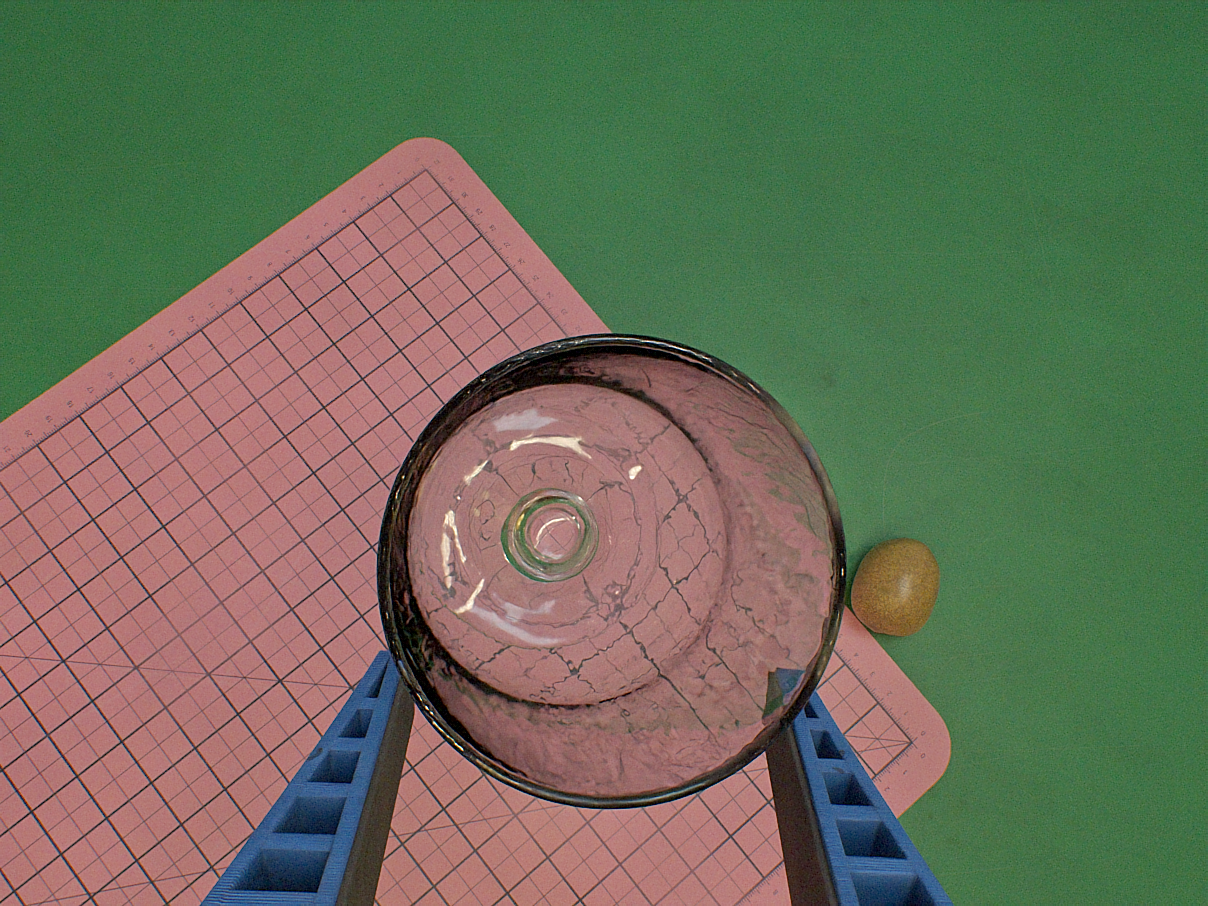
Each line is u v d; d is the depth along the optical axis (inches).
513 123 22.49
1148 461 21.48
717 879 19.31
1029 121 23.02
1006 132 22.94
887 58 23.21
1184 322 22.16
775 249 22.13
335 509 20.46
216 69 22.46
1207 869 19.82
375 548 20.33
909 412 21.49
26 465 20.39
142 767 19.30
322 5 22.89
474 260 21.68
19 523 20.15
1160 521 21.22
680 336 21.63
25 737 19.33
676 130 22.62
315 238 21.64
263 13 22.79
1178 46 23.57
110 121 22.10
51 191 21.72
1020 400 21.64
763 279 21.98
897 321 21.90
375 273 21.53
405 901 19.00
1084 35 23.53
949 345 21.84
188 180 21.90
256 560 20.19
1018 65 23.30
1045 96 23.17
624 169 22.38
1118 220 22.60
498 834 19.31
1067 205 22.63
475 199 21.97
